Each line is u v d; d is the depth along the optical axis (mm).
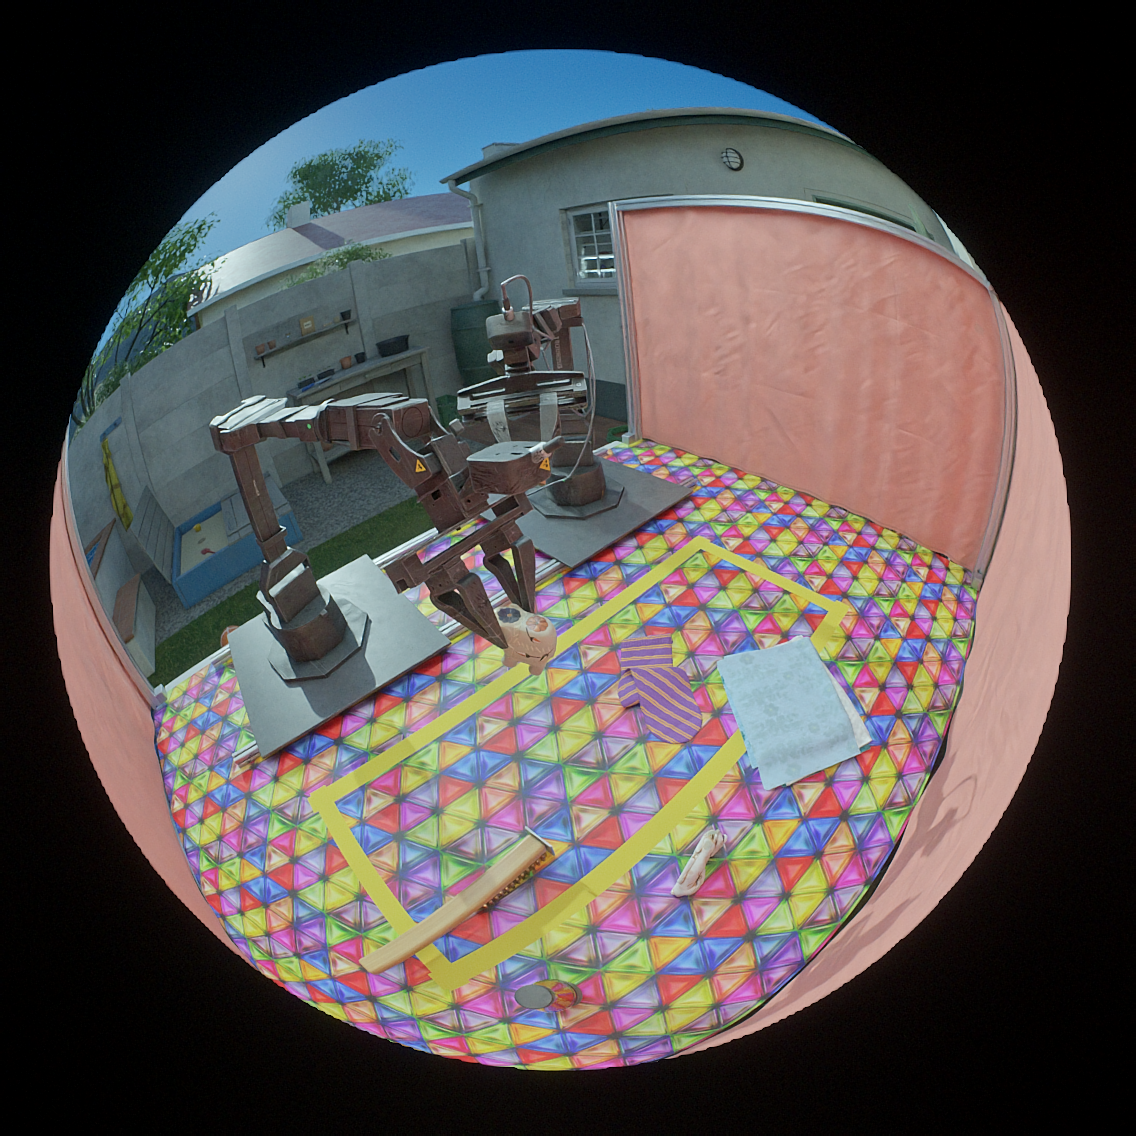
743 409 1101
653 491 1089
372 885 443
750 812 488
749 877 415
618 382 3908
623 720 636
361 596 886
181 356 2716
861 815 436
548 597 869
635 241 1056
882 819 417
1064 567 138
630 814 517
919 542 851
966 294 446
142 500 2496
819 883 377
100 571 1973
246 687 698
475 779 579
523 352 520
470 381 4519
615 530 974
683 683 665
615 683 692
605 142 2507
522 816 530
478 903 404
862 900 684
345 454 4376
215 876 387
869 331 732
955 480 714
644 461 1285
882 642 662
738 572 863
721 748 574
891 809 424
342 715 680
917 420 744
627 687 674
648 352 1242
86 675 359
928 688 560
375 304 3908
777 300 870
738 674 650
